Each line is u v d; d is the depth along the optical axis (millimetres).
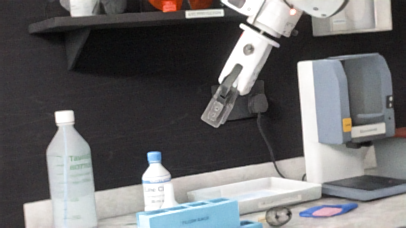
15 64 1611
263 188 1856
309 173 1795
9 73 1605
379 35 2095
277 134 1937
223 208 1350
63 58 1662
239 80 1287
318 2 1197
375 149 1891
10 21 1605
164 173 1658
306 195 1673
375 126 1717
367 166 2066
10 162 1610
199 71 1825
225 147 1863
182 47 1802
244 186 1832
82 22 1503
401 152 1814
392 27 2117
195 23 1818
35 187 1636
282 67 1941
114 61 1719
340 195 1684
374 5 1993
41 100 1640
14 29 1609
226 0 1300
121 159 1732
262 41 1281
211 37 1839
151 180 1648
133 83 1743
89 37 1690
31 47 1627
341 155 1806
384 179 1739
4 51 1600
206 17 1638
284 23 1284
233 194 1815
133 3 1739
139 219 1315
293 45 1956
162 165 1782
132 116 1743
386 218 1482
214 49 1844
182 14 1610
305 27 1974
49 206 1640
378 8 1994
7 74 1603
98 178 1706
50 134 1650
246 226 1375
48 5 1573
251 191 1838
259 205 1614
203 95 1831
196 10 1626
